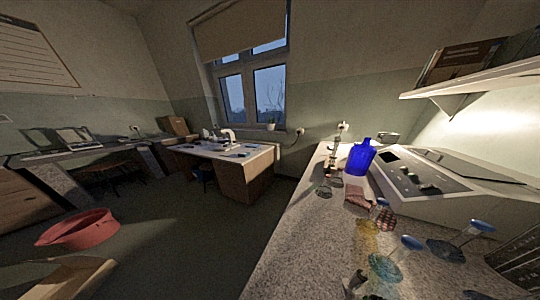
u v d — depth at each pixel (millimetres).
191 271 760
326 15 869
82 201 1304
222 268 771
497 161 433
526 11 450
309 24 930
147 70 1907
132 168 1990
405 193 339
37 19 1180
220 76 1718
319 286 210
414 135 892
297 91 1182
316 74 1052
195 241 940
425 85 610
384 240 282
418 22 715
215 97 1923
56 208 1172
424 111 849
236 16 1161
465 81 372
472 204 260
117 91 1694
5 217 984
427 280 214
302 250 266
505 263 214
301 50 1024
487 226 196
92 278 676
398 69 831
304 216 353
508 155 410
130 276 743
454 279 215
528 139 377
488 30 563
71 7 1307
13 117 1178
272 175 1617
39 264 816
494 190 254
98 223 904
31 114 1245
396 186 377
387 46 808
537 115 371
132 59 1752
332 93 1062
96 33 1465
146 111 1995
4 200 968
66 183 1200
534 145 363
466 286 206
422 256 250
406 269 230
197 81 1710
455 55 534
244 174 1032
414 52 770
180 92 1987
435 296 196
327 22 882
